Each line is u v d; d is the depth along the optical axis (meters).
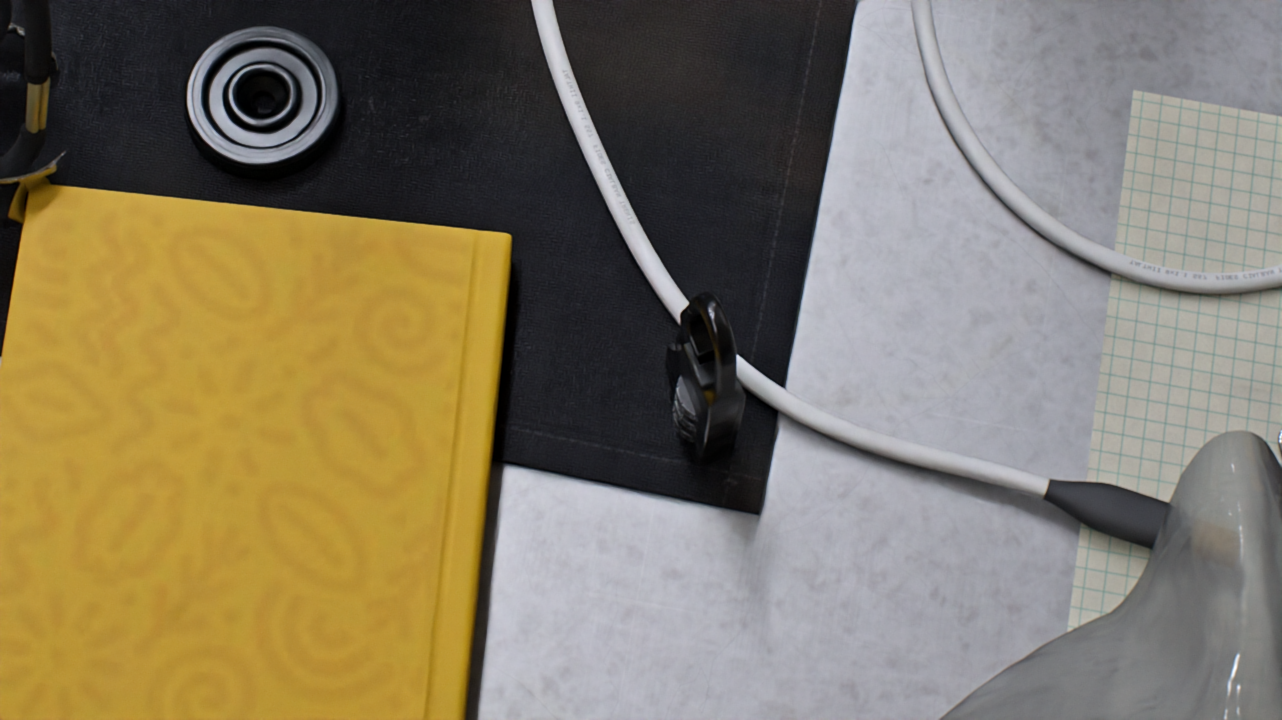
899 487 0.772
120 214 0.777
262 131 0.799
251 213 0.779
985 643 0.756
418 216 0.797
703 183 0.802
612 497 0.770
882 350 0.787
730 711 0.748
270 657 0.735
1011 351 0.787
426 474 0.754
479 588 0.760
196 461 0.753
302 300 0.770
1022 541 0.766
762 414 0.777
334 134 0.803
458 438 0.758
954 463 0.767
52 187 0.779
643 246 0.789
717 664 0.753
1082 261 0.797
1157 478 0.773
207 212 0.778
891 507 0.770
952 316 0.790
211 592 0.740
